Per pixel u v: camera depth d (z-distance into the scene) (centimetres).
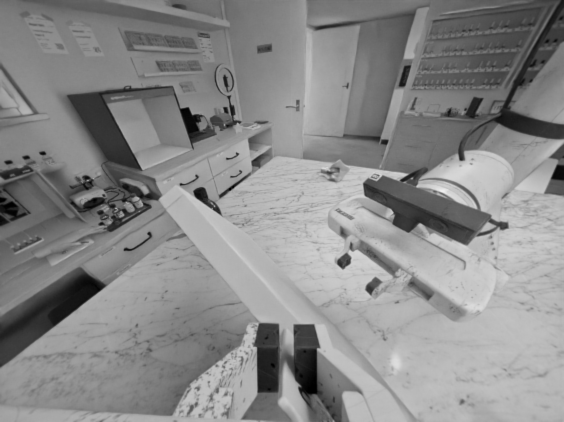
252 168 198.9
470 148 198.9
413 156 228.6
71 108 104.7
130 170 108.9
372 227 26.1
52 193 89.9
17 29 83.2
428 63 201.2
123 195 117.0
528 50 162.9
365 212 28.8
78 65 102.8
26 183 89.3
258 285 12.1
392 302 41.4
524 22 157.2
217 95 192.8
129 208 98.5
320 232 60.7
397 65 345.6
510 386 29.4
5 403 31.0
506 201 68.2
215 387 5.1
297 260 52.2
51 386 32.6
